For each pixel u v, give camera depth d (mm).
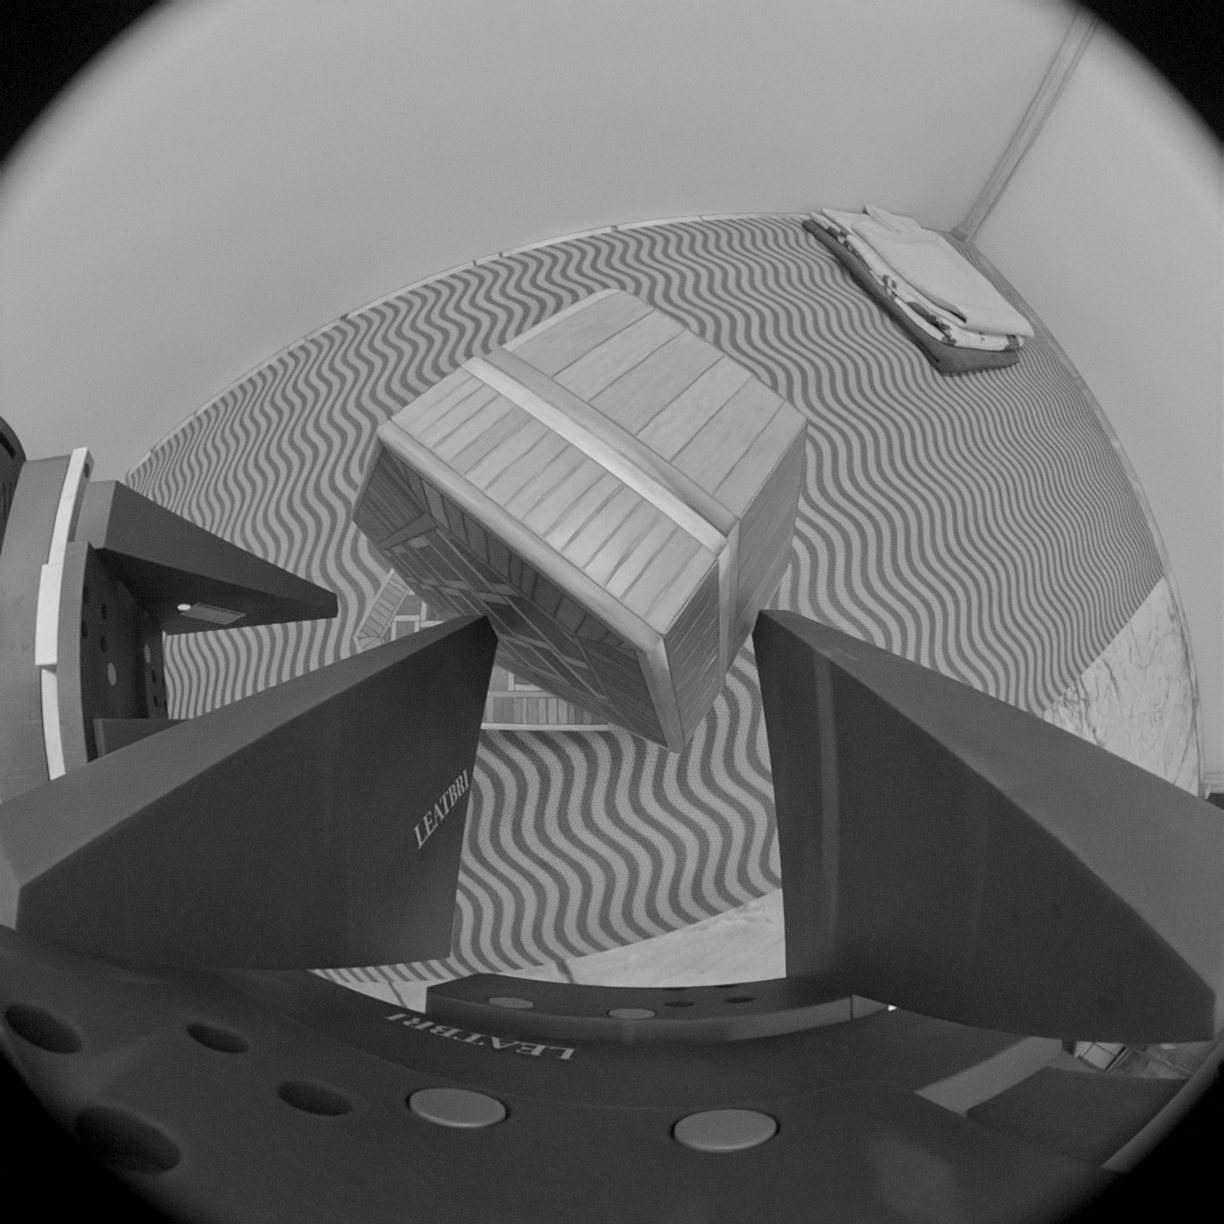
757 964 205
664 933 211
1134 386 237
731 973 204
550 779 232
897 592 253
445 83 144
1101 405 302
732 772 232
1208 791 172
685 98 202
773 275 318
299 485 276
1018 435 284
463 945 208
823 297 312
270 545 265
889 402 286
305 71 82
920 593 252
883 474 271
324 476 276
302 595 126
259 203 165
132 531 61
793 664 70
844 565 257
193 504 278
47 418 153
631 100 199
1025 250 291
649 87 188
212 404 305
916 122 200
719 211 341
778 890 216
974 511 266
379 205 229
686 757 234
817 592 253
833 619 249
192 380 273
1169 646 236
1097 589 251
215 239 167
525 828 226
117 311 148
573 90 181
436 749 69
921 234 316
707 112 218
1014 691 236
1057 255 248
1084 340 283
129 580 67
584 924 213
